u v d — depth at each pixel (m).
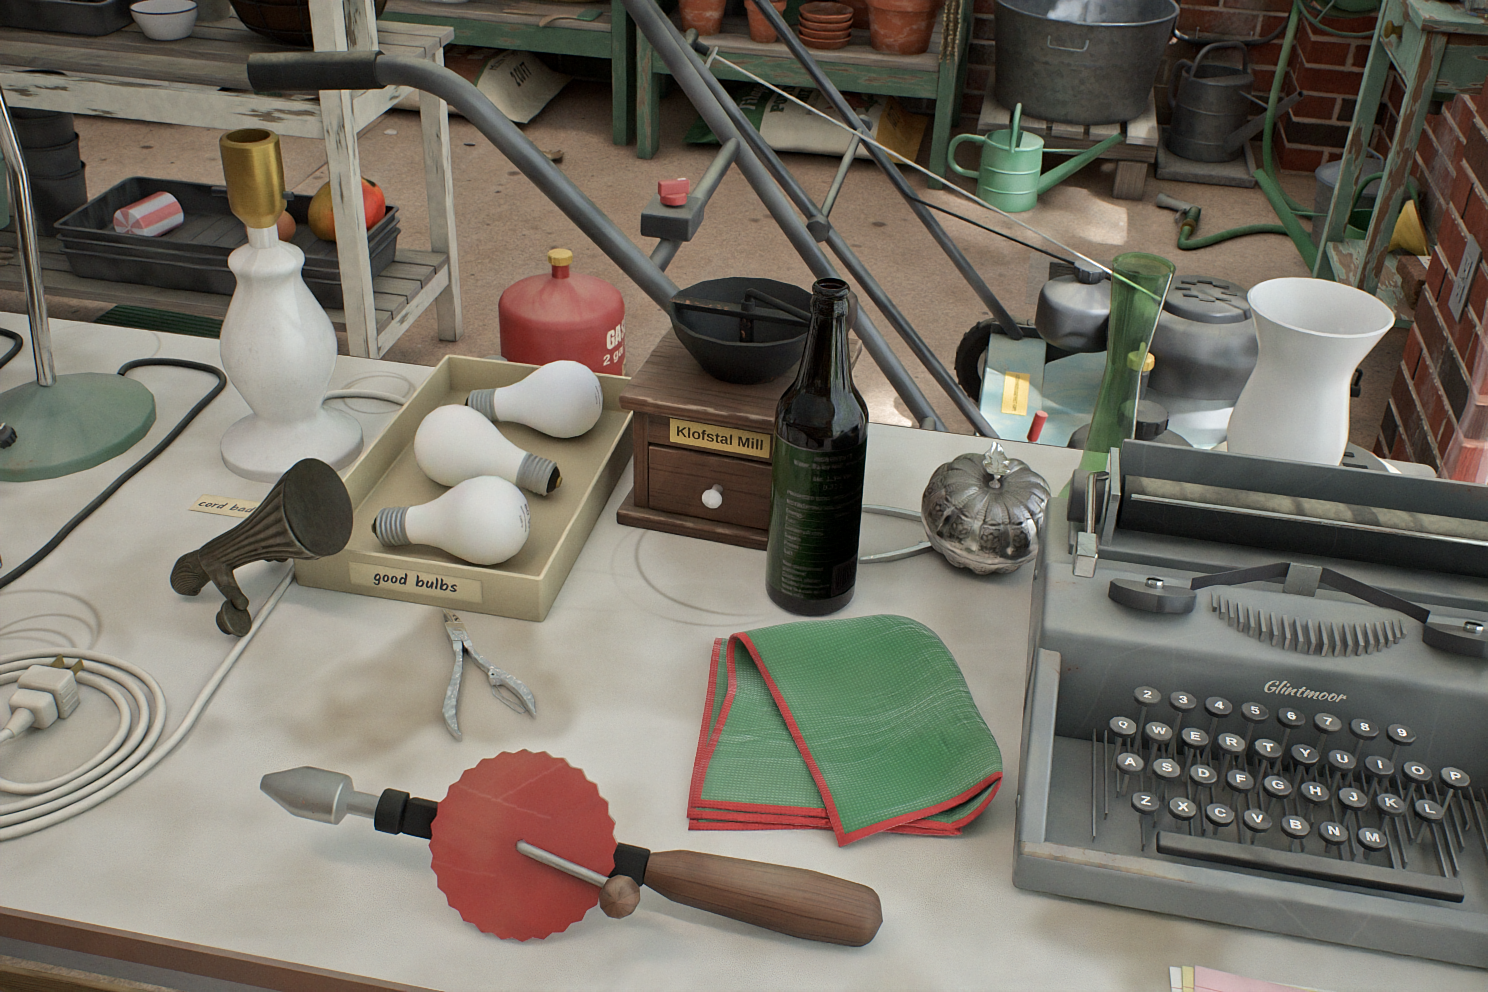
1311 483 0.905
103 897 0.755
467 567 0.950
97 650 0.921
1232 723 0.840
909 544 1.053
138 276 2.650
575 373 1.126
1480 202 2.223
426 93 2.684
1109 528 0.889
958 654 0.949
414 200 3.571
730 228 3.494
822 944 0.746
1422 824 0.779
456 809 0.743
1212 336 2.250
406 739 0.863
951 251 2.590
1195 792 0.802
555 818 0.741
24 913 0.745
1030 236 3.520
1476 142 2.285
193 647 0.927
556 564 0.972
